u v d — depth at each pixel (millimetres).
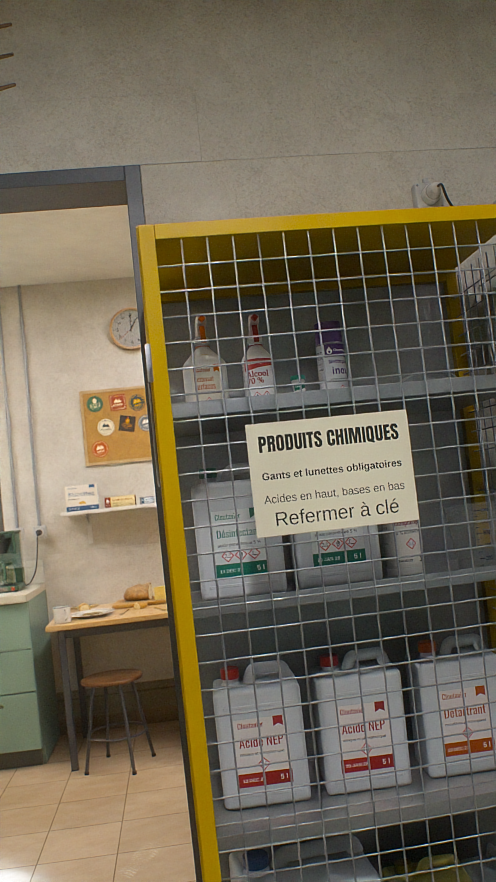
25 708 3839
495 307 1870
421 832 1841
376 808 1502
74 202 1998
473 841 1853
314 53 1987
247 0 1979
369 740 1595
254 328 1717
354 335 1920
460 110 2021
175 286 1840
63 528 4497
